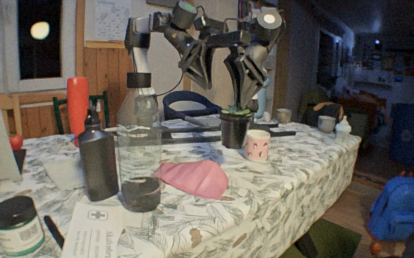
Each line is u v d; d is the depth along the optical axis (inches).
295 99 123.45
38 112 51.64
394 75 183.59
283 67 108.57
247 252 19.50
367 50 199.93
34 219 10.92
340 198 68.89
